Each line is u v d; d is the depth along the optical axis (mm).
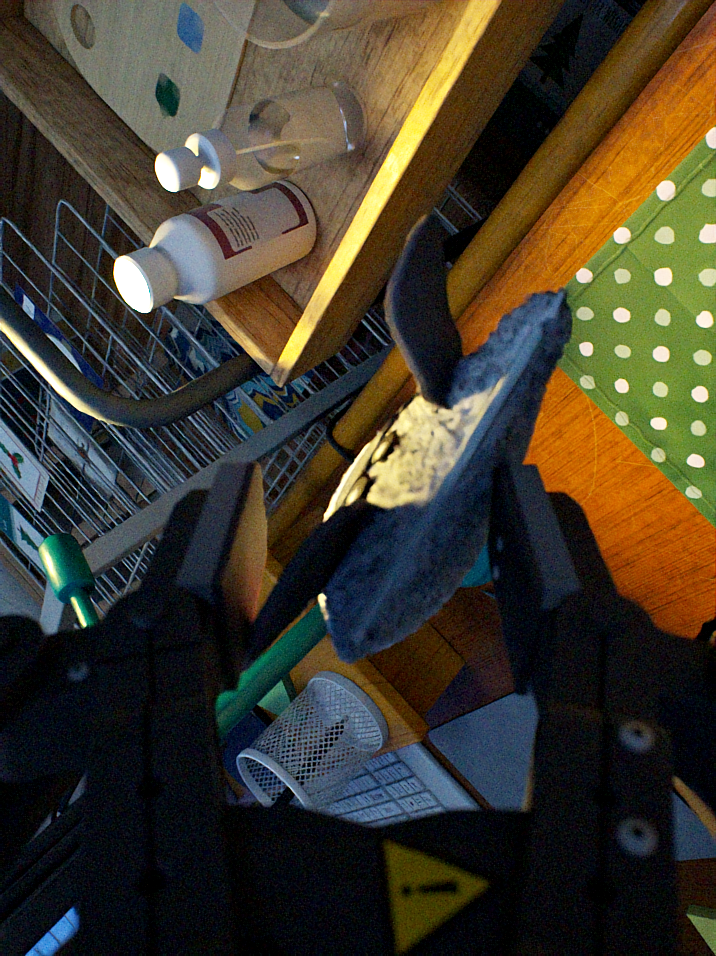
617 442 424
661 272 357
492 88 330
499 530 127
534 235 389
